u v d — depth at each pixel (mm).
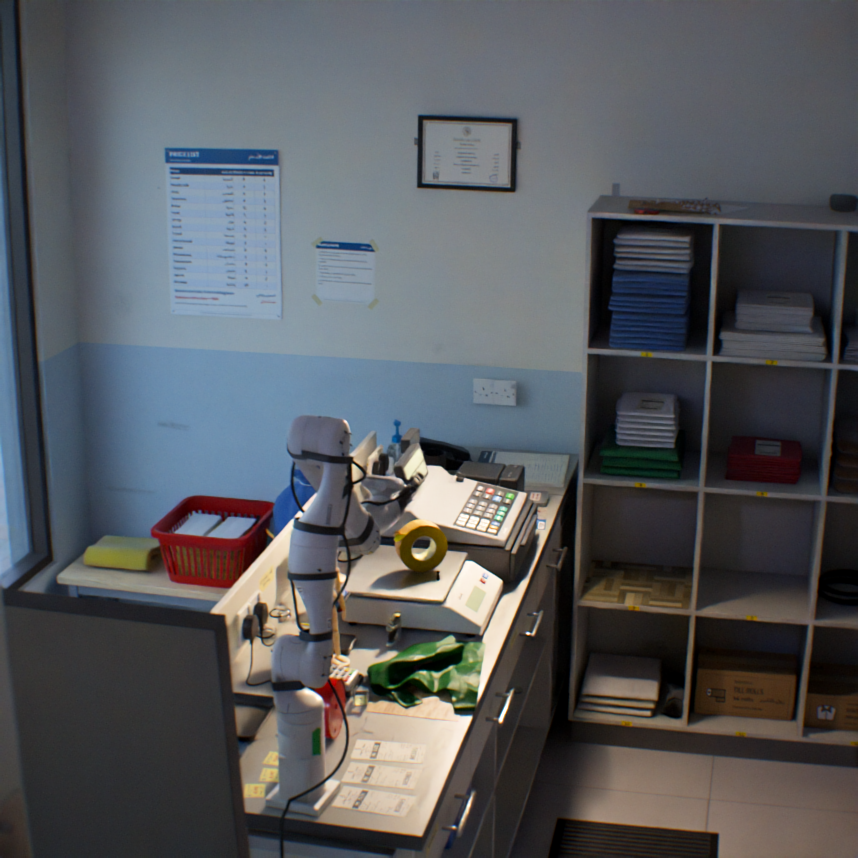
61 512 5232
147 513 5422
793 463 4513
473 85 4711
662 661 5117
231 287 5090
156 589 5023
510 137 4724
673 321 4421
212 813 1642
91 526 5491
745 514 4900
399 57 4739
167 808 1655
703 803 4509
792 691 4748
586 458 4659
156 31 4894
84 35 4955
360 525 2908
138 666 1584
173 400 5267
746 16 4458
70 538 5317
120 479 5407
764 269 4658
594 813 4462
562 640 5138
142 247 5128
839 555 4865
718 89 4541
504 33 4642
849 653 4954
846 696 4676
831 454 4776
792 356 4367
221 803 1633
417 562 3688
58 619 1585
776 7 4429
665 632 5083
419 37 4706
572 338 4875
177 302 5152
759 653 4901
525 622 3931
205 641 1550
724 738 4771
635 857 4209
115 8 4903
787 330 4396
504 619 3668
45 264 4977
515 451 4981
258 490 5291
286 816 2778
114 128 5026
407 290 4956
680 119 4595
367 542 2933
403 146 4820
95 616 1571
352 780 2911
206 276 5100
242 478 5292
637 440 4619
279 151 4918
